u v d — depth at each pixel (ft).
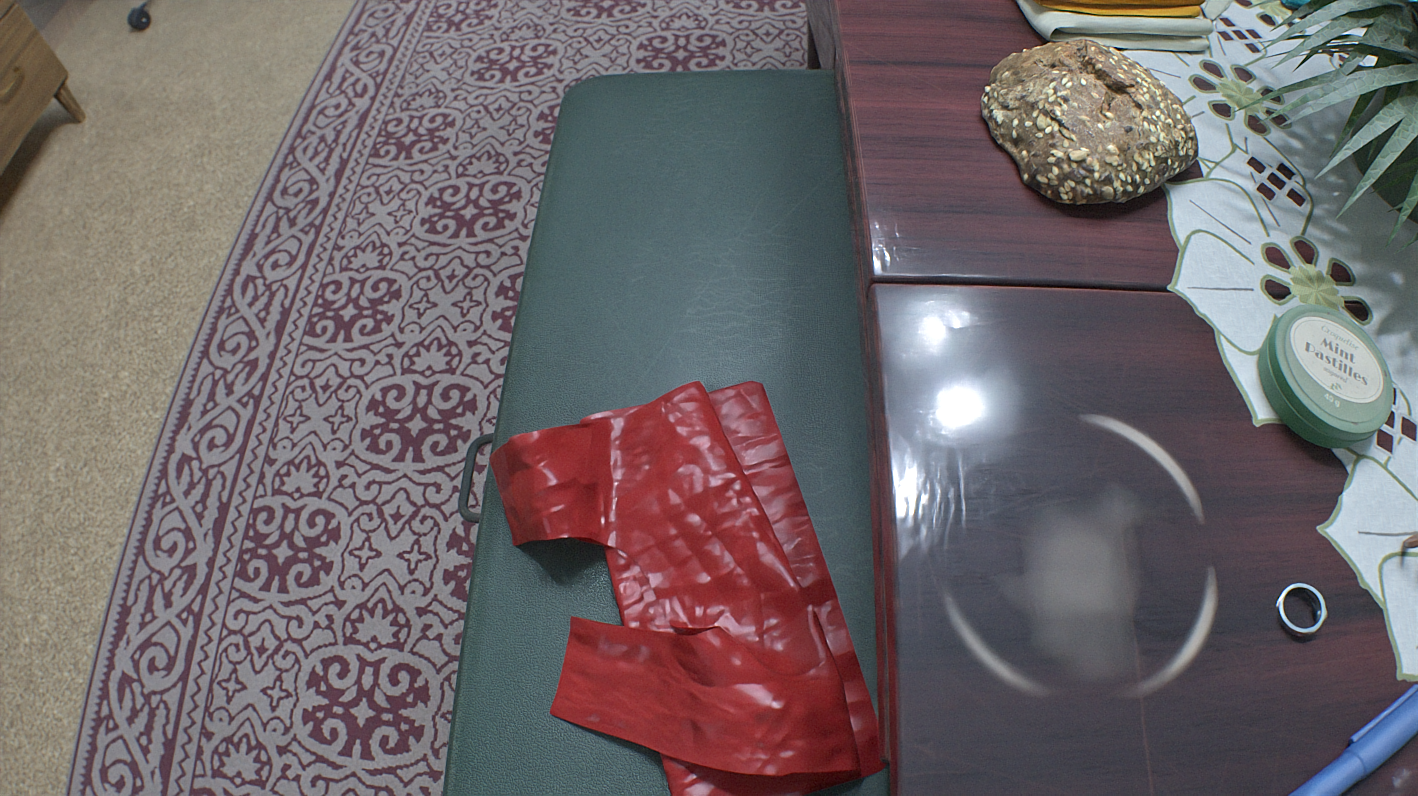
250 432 3.372
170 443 3.383
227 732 2.710
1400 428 0.912
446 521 3.088
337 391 3.436
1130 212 1.136
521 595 1.524
